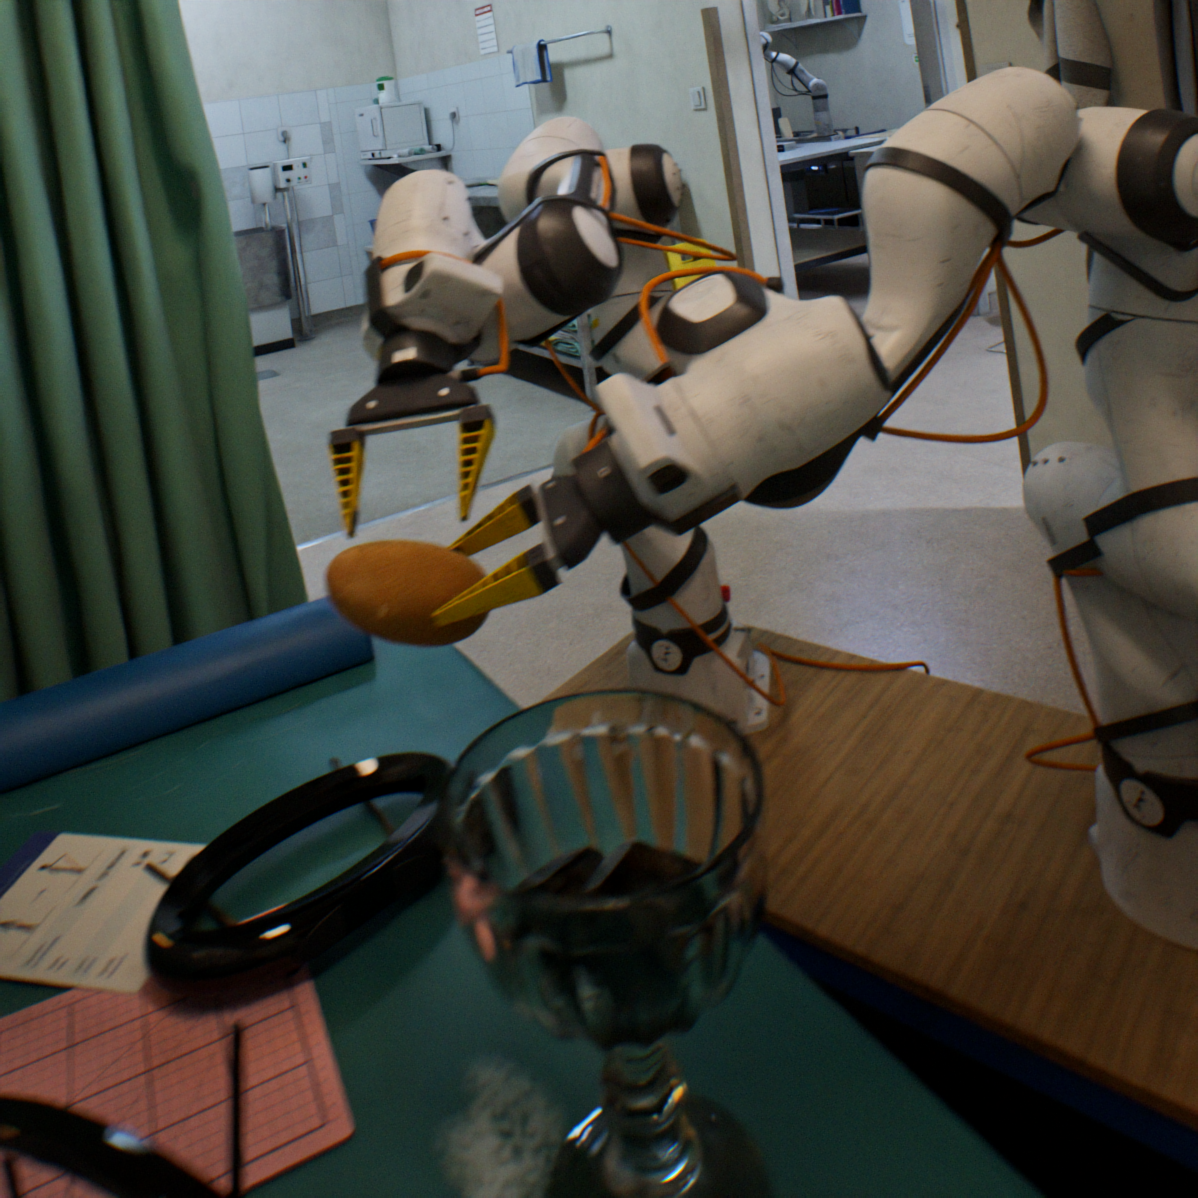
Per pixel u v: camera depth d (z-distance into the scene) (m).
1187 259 0.874
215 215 1.762
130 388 1.680
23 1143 0.478
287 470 3.855
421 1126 0.621
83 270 1.658
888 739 1.181
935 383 3.787
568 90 5.065
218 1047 0.693
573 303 0.876
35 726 1.057
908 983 0.868
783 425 0.647
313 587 2.825
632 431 0.617
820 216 6.846
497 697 1.085
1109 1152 0.875
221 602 1.742
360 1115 0.633
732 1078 0.624
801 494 0.746
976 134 0.808
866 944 0.906
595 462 0.673
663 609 1.236
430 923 0.784
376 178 6.874
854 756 1.161
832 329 0.668
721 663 1.238
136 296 1.696
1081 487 0.933
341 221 6.743
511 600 0.632
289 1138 0.621
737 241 4.066
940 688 1.262
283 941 0.737
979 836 1.012
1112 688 0.901
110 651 1.609
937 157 0.802
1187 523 0.822
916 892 0.955
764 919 0.966
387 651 1.210
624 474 0.661
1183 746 0.860
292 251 6.280
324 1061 0.672
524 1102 0.627
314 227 6.658
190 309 1.852
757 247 4.079
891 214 0.819
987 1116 0.923
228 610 1.770
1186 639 0.892
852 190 7.868
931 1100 0.595
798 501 0.754
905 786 1.100
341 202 6.753
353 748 1.026
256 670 1.143
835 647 2.172
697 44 4.147
